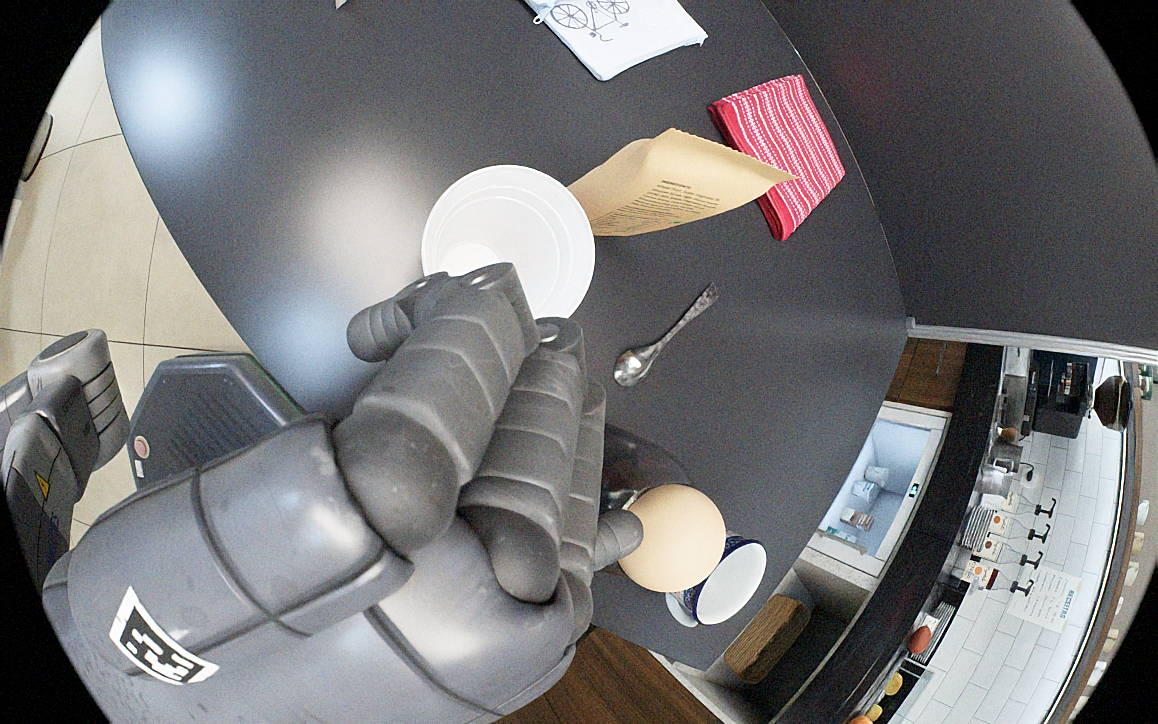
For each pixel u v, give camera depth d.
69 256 0.330
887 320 0.575
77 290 0.373
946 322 0.552
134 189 0.454
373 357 0.076
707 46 0.342
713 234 0.360
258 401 0.553
